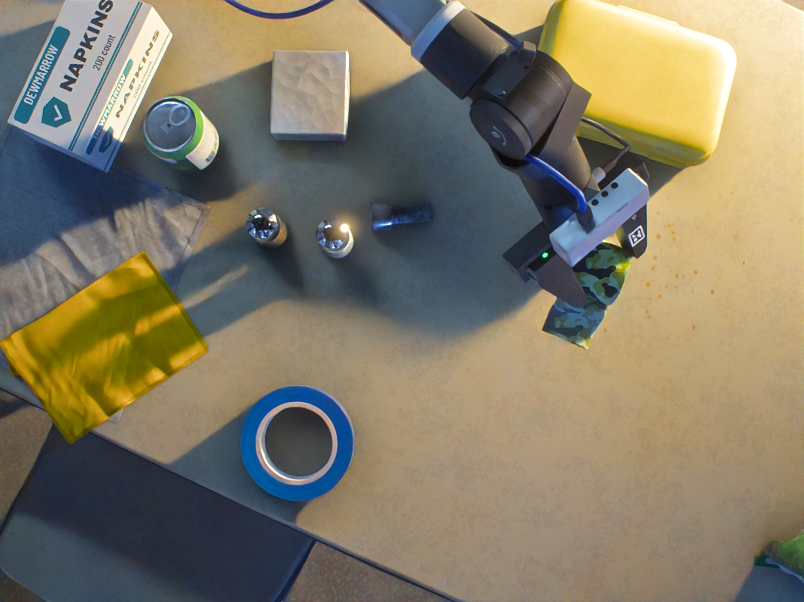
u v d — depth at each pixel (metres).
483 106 0.836
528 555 1.150
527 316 1.161
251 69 1.173
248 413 1.121
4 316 1.160
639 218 0.980
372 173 1.168
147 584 1.429
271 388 1.158
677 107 1.096
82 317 1.150
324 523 1.151
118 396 1.155
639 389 1.158
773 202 1.167
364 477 1.154
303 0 1.176
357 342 1.160
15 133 1.169
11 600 1.882
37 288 1.161
